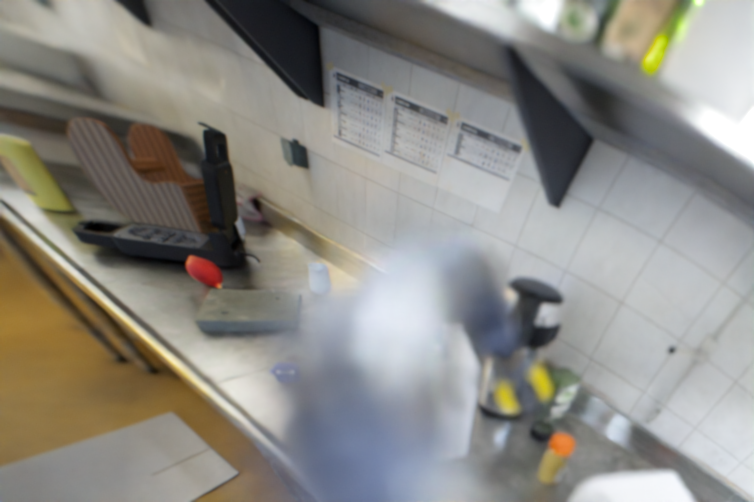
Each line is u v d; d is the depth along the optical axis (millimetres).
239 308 266
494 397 632
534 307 473
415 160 376
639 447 916
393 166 378
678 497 563
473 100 293
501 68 212
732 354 706
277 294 345
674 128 252
